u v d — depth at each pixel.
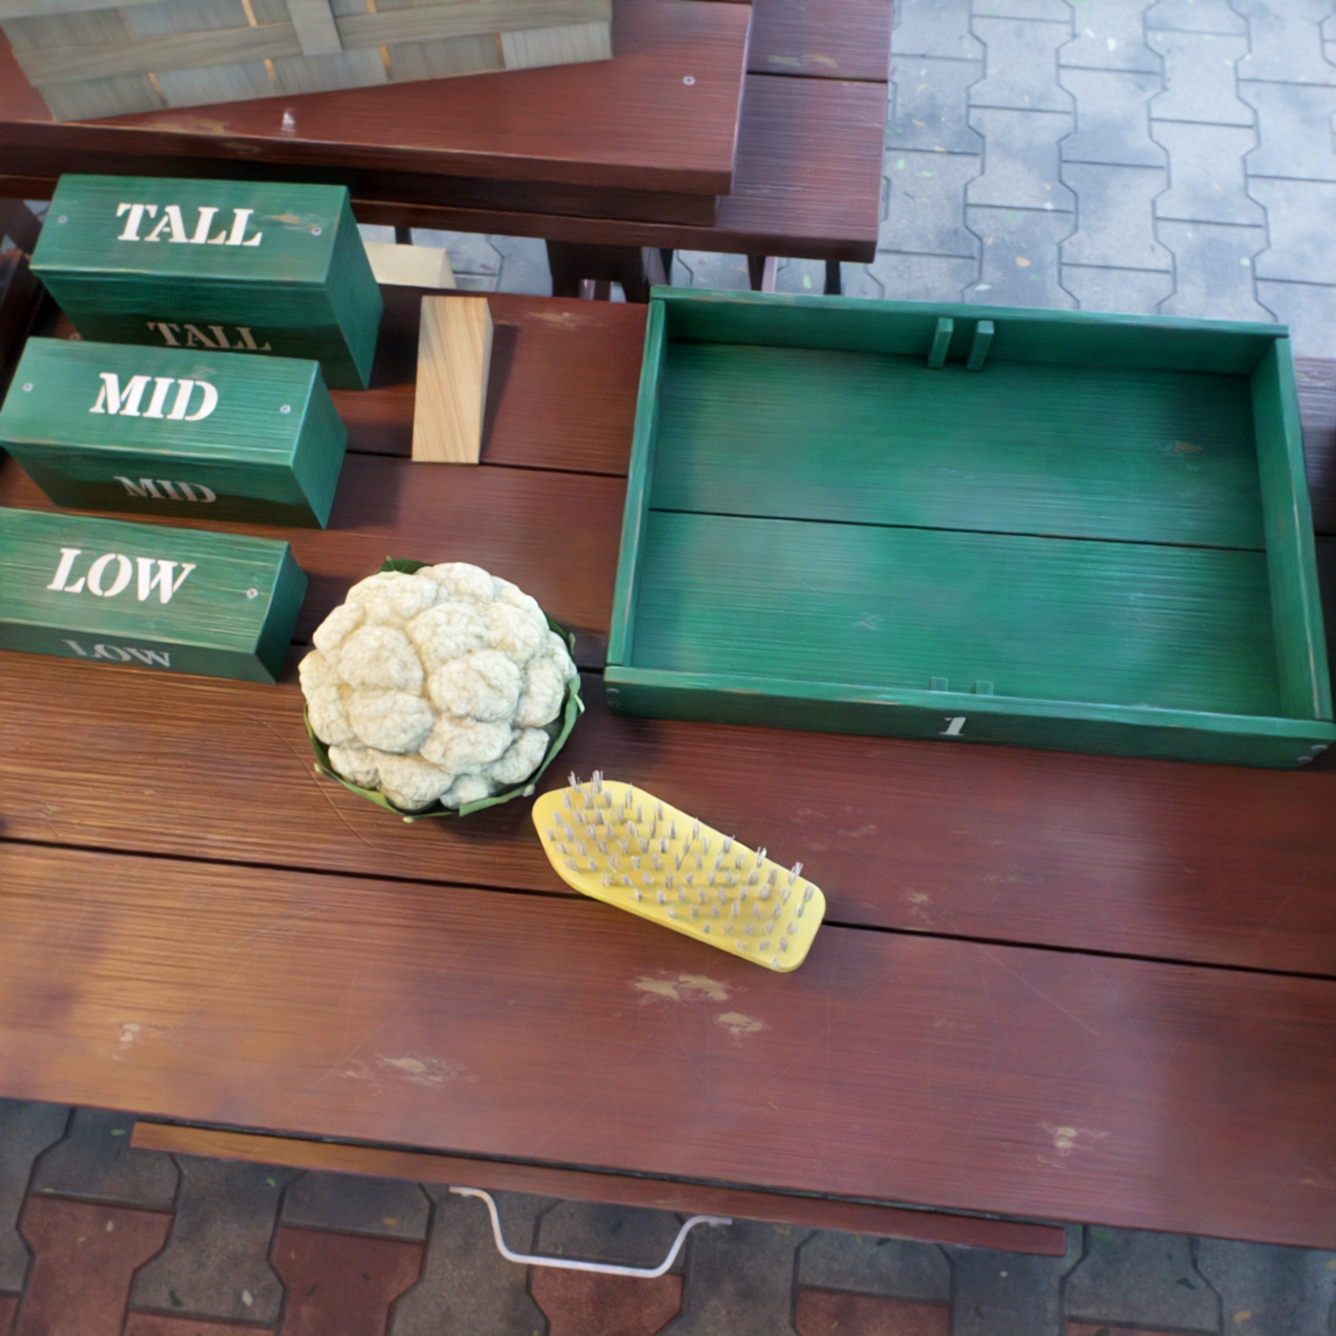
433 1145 0.677
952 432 0.833
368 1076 0.690
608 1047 0.694
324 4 0.773
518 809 0.747
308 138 0.818
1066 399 0.841
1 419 0.763
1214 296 1.870
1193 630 0.775
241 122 0.825
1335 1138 0.671
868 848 0.735
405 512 0.826
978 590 0.788
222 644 0.736
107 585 0.752
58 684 0.783
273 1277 1.383
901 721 0.733
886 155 1.983
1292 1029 0.693
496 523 0.822
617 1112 0.681
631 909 0.665
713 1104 0.682
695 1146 0.674
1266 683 0.761
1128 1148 0.671
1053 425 0.834
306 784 0.755
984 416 0.837
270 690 0.779
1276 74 2.039
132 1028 0.702
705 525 0.809
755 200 0.871
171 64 0.799
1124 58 2.056
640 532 0.767
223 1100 0.687
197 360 0.777
